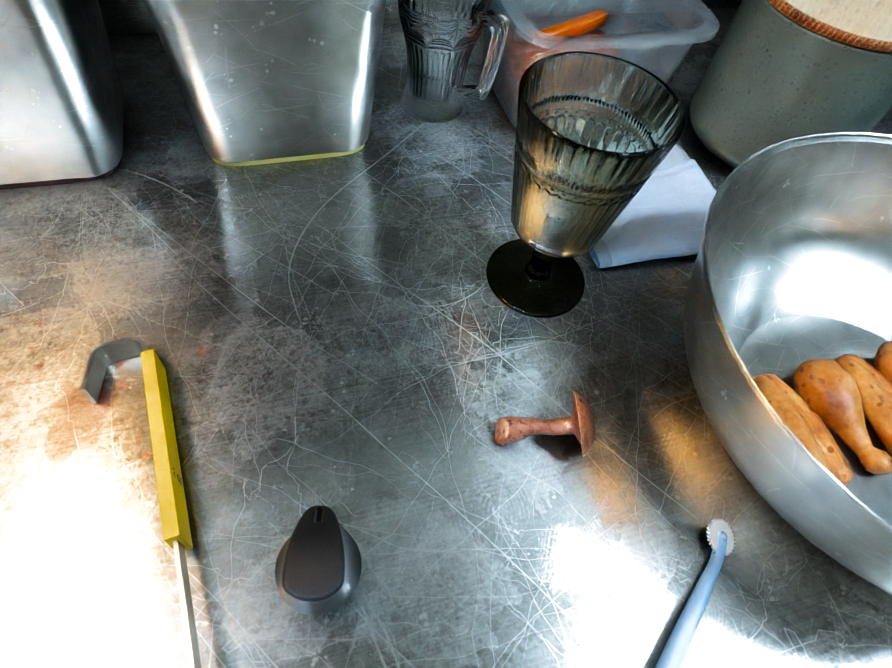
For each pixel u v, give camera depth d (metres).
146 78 0.507
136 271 0.390
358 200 0.450
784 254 0.425
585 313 0.411
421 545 0.309
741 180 0.358
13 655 0.263
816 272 0.429
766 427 0.264
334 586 0.246
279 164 0.464
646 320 0.413
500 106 0.540
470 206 0.460
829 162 0.391
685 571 0.316
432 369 0.372
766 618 0.307
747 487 0.348
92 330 0.361
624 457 0.351
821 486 0.249
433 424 0.350
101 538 0.294
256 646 0.275
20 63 0.346
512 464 0.341
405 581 0.298
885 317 0.423
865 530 0.244
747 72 0.465
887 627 0.312
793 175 0.390
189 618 0.257
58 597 0.278
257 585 0.290
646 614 0.302
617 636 0.294
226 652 0.272
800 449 0.244
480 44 0.597
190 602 0.265
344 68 0.407
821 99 0.442
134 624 0.275
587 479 0.341
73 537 0.293
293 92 0.412
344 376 0.362
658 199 0.482
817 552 0.330
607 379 0.382
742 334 0.407
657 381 0.385
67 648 0.267
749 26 0.457
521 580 0.305
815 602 0.315
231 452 0.327
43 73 0.354
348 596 0.266
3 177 0.409
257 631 0.278
